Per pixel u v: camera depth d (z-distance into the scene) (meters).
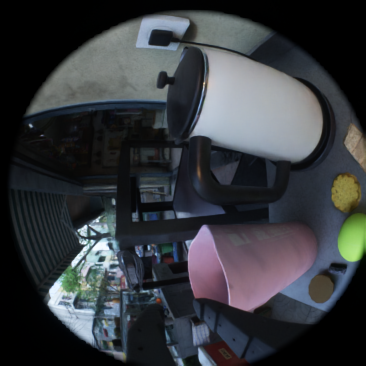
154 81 0.384
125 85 0.378
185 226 0.509
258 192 0.194
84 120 3.714
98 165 3.882
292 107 0.141
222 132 0.157
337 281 0.147
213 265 0.253
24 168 1.018
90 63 0.240
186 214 1.054
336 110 0.148
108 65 0.272
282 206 0.290
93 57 0.224
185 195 1.056
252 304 0.146
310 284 0.192
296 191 0.256
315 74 0.159
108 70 0.291
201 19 0.167
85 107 0.713
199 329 0.864
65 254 2.471
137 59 0.278
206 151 0.167
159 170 4.454
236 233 0.177
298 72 0.193
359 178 0.132
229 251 0.160
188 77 0.123
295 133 0.160
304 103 0.143
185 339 0.887
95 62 0.244
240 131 0.156
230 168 1.738
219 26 0.185
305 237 0.203
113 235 7.005
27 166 1.013
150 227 0.479
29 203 1.630
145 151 3.726
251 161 0.317
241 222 0.568
